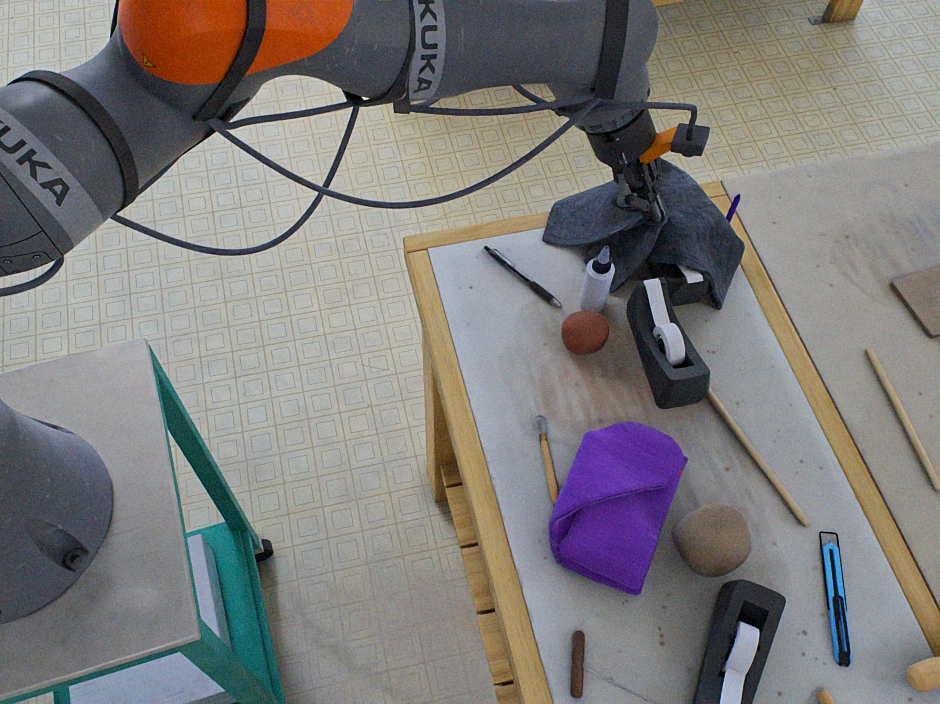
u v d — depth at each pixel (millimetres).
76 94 728
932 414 1115
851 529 1040
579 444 1089
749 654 907
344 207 2328
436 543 1873
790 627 983
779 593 1001
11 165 694
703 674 927
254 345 2114
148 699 1413
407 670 1746
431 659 1756
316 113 891
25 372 1097
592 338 1117
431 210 2325
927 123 2489
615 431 1063
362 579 1834
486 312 1186
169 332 2130
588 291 1148
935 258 1235
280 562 1851
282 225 2295
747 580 942
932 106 2522
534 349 1157
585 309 1183
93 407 1073
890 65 2603
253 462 1962
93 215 753
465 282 1211
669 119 2491
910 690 951
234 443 1985
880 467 1079
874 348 1162
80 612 952
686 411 1114
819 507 1053
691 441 1093
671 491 1037
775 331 1175
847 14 2676
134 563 979
